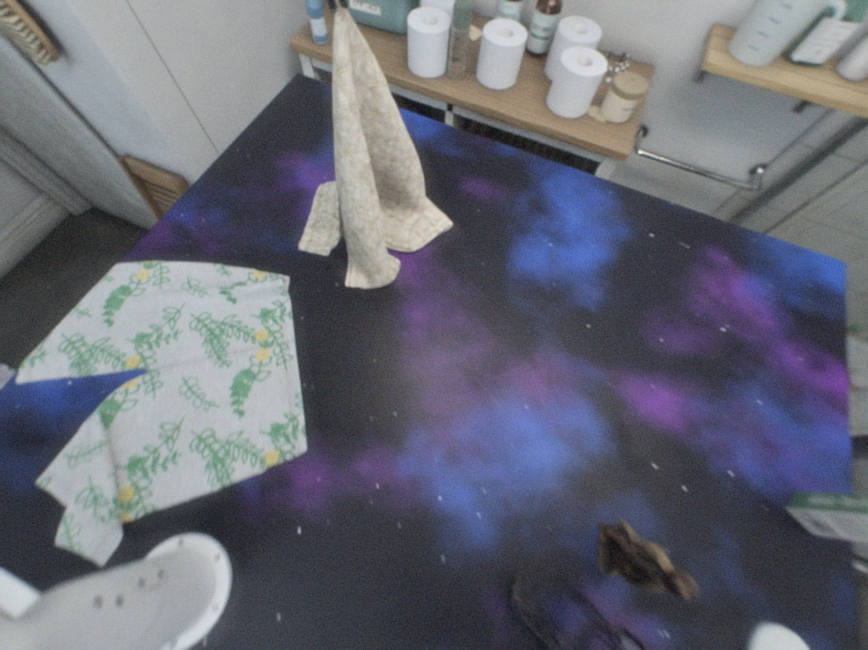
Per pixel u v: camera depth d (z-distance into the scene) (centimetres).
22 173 146.9
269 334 60.0
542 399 57.9
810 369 61.9
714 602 48.2
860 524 44.9
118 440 52.7
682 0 86.3
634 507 52.3
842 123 93.0
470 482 52.7
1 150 137.3
